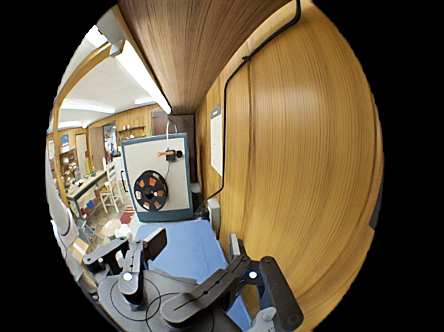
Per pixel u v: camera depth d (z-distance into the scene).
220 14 0.062
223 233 0.397
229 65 0.224
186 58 0.166
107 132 4.022
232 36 0.106
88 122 1.871
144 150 0.506
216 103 0.364
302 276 0.062
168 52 0.133
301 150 0.089
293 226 0.098
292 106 0.091
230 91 0.244
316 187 0.071
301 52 0.052
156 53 0.124
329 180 0.056
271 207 0.142
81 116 1.115
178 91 0.356
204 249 0.244
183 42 0.115
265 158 0.153
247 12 0.053
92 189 2.048
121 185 2.675
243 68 0.170
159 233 0.098
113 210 1.566
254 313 0.132
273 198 0.138
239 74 0.189
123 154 0.467
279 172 0.126
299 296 0.051
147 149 0.511
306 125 0.078
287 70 0.081
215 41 0.121
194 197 0.943
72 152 1.269
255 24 0.071
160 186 0.503
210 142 0.500
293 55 0.064
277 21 0.053
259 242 0.167
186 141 0.562
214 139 0.422
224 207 0.365
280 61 0.086
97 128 2.257
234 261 0.061
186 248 0.241
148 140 0.500
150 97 2.446
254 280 0.051
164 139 0.526
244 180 0.222
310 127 0.073
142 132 3.311
